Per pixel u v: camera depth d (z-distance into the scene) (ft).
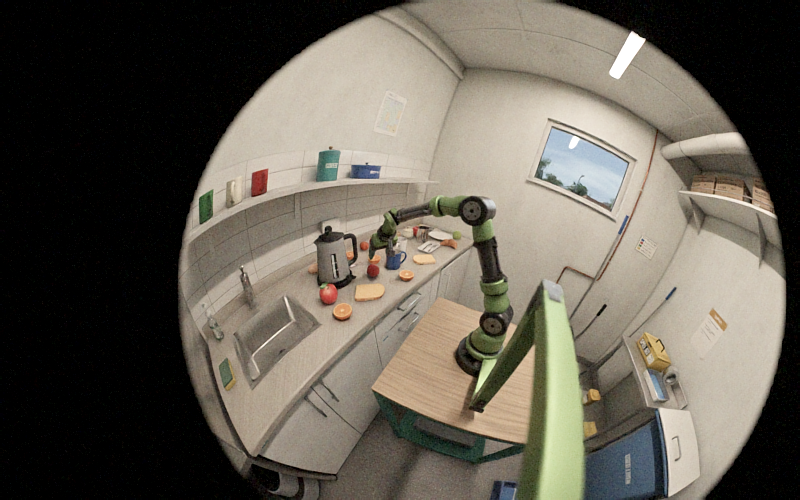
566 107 2.727
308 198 1.777
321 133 1.281
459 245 4.653
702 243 2.312
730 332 1.137
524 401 1.818
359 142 2.059
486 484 2.489
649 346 2.899
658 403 1.915
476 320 2.756
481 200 1.249
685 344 2.426
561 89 2.426
